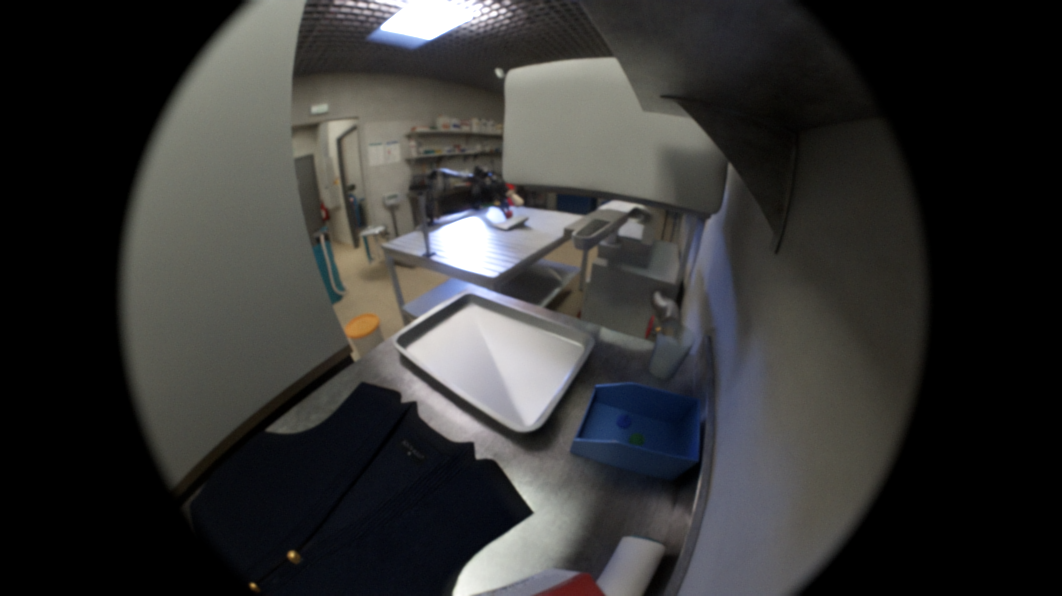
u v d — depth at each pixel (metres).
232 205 0.192
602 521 0.211
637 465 0.255
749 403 0.190
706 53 0.080
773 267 0.212
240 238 0.224
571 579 0.088
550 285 2.064
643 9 0.058
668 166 0.373
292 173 0.280
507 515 0.222
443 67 2.302
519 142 0.499
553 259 3.145
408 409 0.357
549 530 0.207
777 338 0.174
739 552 0.065
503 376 0.433
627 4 0.057
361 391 0.375
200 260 0.154
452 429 0.337
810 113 0.068
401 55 1.658
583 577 0.084
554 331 0.530
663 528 0.184
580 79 0.366
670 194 0.395
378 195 2.775
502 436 0.331
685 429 0.285
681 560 0.113
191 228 0.124
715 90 0.134
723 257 0.453
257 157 0.204
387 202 2.854
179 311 0.118
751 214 0.301
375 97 2.101
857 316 0.058
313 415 0.312
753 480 0.114
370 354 0.468
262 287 0.285
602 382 0.419
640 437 0.297
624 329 1.127
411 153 2.843
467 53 1.966
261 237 0.264
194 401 0.130
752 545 0.059
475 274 1.112
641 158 0.398
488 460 0.293
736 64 0.075
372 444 0.285
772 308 0.200
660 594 0.086
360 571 0.114
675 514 0.191
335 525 0.161
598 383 0.417
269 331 0.309
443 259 1.245
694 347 0.531
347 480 0.225
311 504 0.171
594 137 0.422
